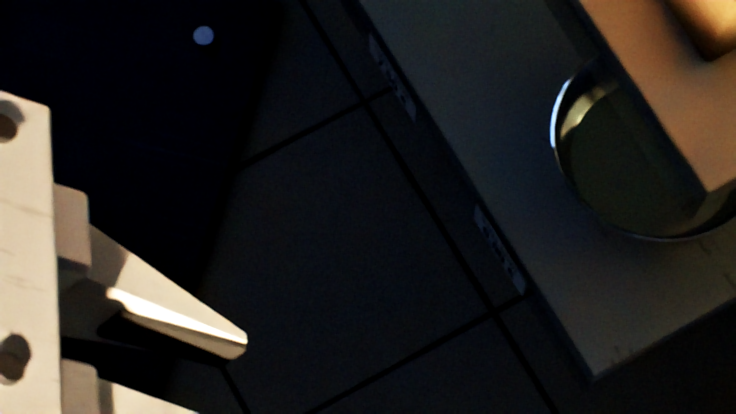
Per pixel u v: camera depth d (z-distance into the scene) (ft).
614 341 3.784
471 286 4.710
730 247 3.850
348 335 4.667
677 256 3.843
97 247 1.211
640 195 3.873
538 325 4.677
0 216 1.087
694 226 3.851
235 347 1.283
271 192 4.791
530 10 4.025
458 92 3.962
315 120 4.856
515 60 3.986
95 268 1.200
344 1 4.968
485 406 4.609
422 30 4.009
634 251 3.847
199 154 4.781
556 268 3.834
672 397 4.618
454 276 4.718
